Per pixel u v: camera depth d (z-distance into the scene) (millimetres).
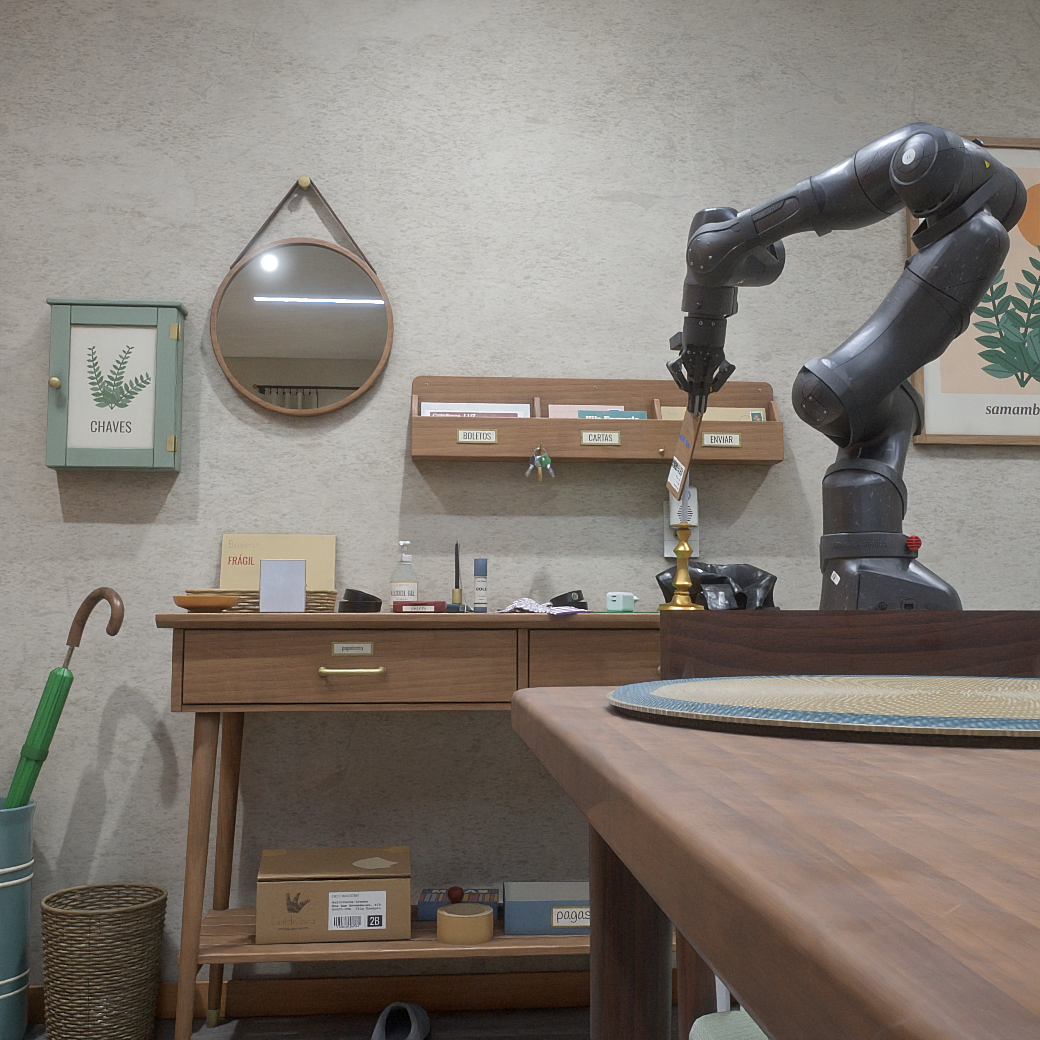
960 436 2504
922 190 1530
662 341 2483
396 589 2295
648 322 2483
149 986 2113
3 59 2407
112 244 2394
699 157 2526
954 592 1573
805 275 2525
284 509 2379
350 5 2485
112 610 2175
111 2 2438
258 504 2375
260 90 2451
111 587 2334
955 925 171
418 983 2309
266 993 2281
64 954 2049
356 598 1986
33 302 2369
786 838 238
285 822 2325
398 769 2354
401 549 2393
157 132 2423
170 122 2427
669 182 2515
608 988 655
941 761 364
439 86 2487
